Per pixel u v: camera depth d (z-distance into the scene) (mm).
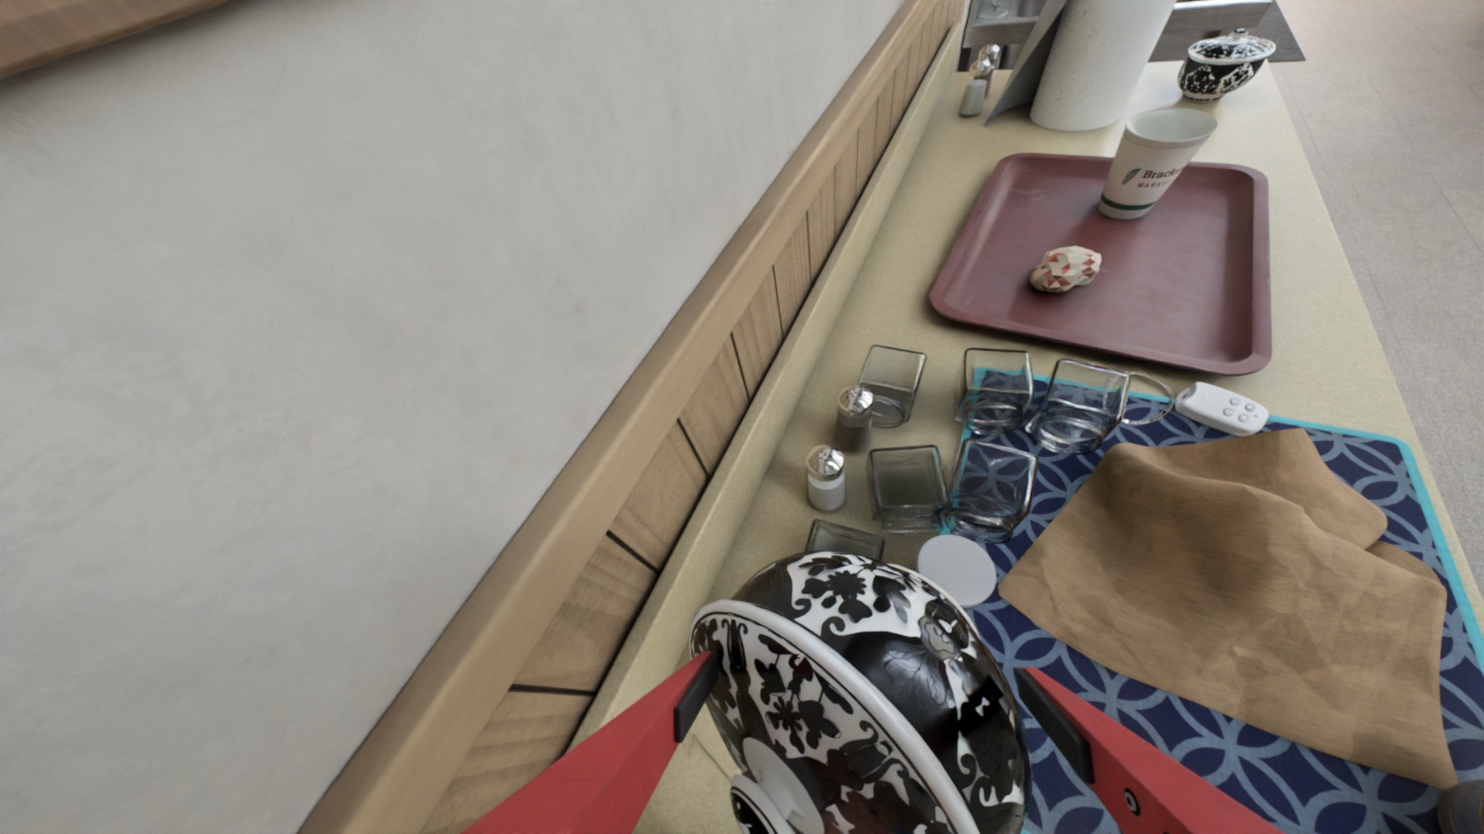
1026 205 658
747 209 340
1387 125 1995
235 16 98
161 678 115
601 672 307
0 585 90
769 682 115
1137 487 355
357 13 116
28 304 85
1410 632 281
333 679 154
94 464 97
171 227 98
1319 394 420
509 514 206
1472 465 1155
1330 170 1890
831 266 520
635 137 216
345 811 155
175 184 97
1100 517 382
